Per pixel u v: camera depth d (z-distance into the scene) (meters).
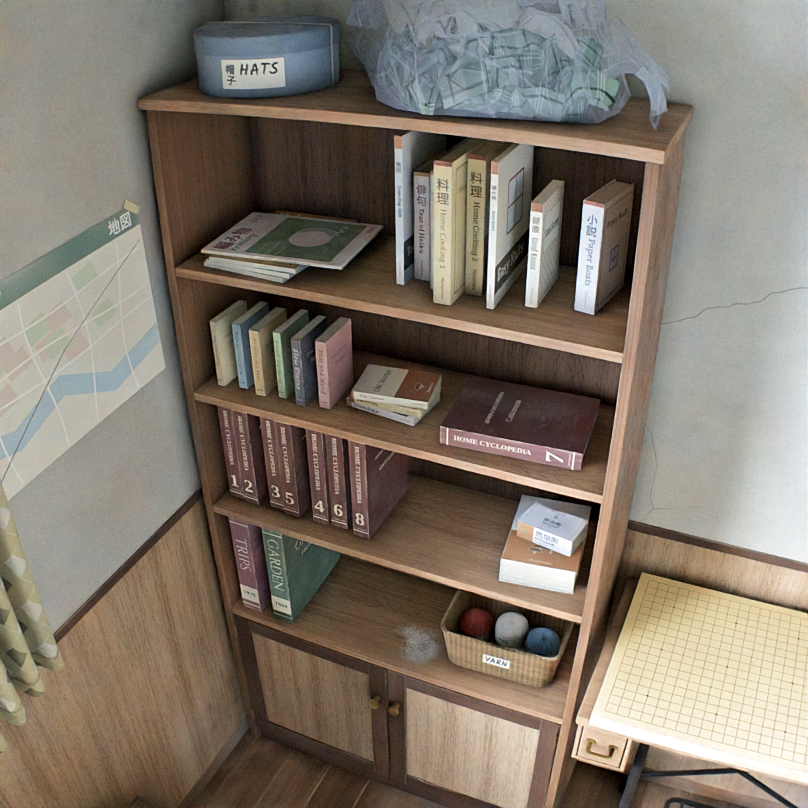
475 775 2.071
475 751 2.017
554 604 1.672
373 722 2.119
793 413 1.568
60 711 1.643
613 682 1.621
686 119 1.299
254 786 2.288
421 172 1.463
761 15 1.247
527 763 1.959
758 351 1.540
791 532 1.695
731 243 1.464
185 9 1.538
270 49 1.358
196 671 2.120
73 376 1.508
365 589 2.177
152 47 1.486
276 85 1.395
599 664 1.699
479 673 1.939
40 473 1.480
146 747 1.967
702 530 1.788
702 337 1.577
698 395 1.639
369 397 1.682
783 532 1.703
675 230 1.498
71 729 1.686
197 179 1.631
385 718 2.088
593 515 1.874
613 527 1.580
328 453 1.780
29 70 1.241
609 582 1.782
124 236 1.550
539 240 1.396
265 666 2.204
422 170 1.472
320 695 2.166
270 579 2.025
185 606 2.014
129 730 1.888
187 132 1.567
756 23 1.257
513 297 1.496
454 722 1.990
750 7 1.249
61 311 1.444
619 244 1.447
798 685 1.579
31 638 1.496
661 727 1.522
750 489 1.689
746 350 1.550
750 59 1.291
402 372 1.743
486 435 1.573
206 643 2.140
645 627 1.739
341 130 1.664
